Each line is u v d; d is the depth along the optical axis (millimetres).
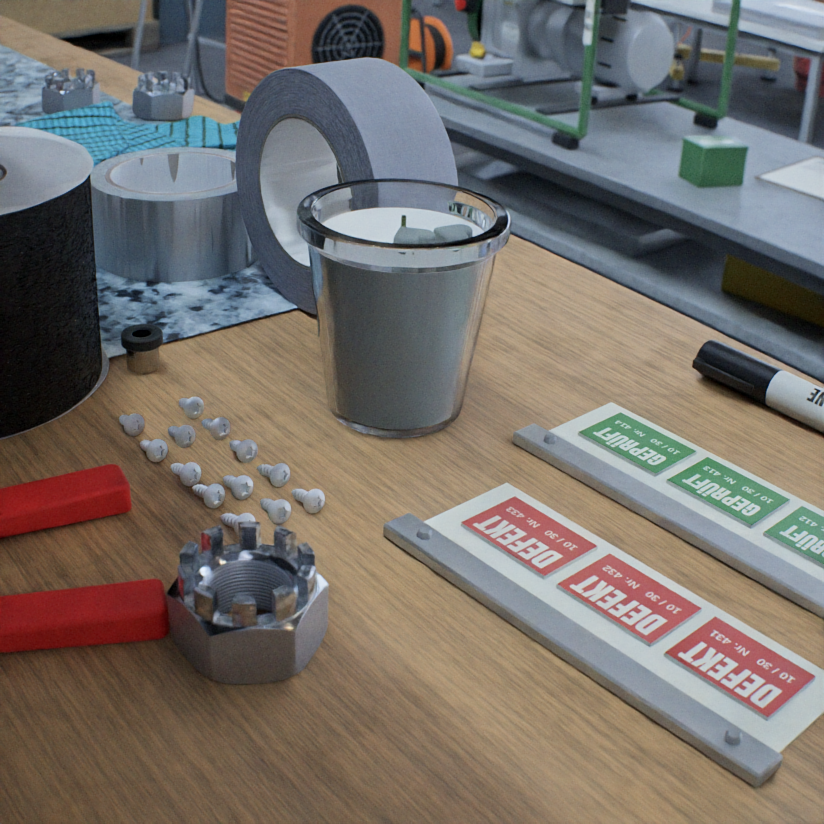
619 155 2573
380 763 338
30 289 470
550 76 2955
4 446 485
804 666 381
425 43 4629
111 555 422
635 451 502
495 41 2924
